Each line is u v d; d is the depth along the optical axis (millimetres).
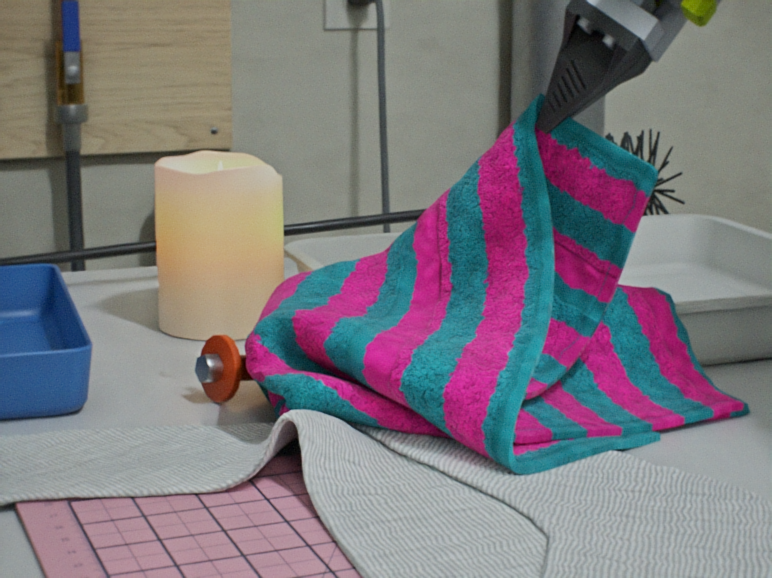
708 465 645
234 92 1548
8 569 534
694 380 730
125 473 614
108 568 528
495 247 686
